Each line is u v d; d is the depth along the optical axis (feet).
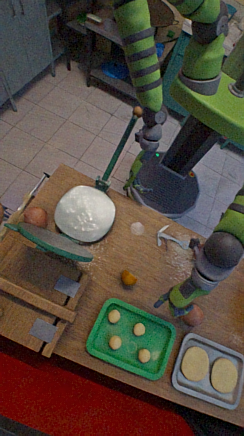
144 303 2.015
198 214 5.924
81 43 7.256
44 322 1.503
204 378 1.903
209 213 6.039
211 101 2.381
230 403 1.839
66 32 5.471
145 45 1.343
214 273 1.275
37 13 4.473
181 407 2.177
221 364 1.946
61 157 5.424
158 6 4.963
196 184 5.184
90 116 6.152
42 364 1.838
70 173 2.291
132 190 4.668
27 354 1.885
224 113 2.365
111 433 1.327
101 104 6.435
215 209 6.148
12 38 4.231
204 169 6.593
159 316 2.008
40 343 1.453
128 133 2.052
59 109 5.952
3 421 0.981
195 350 1.933
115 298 1.902
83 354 1.732
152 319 1.921
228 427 2.050
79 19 5.328
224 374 1.920
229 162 7.020
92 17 4.672
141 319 1.945
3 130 5.259
